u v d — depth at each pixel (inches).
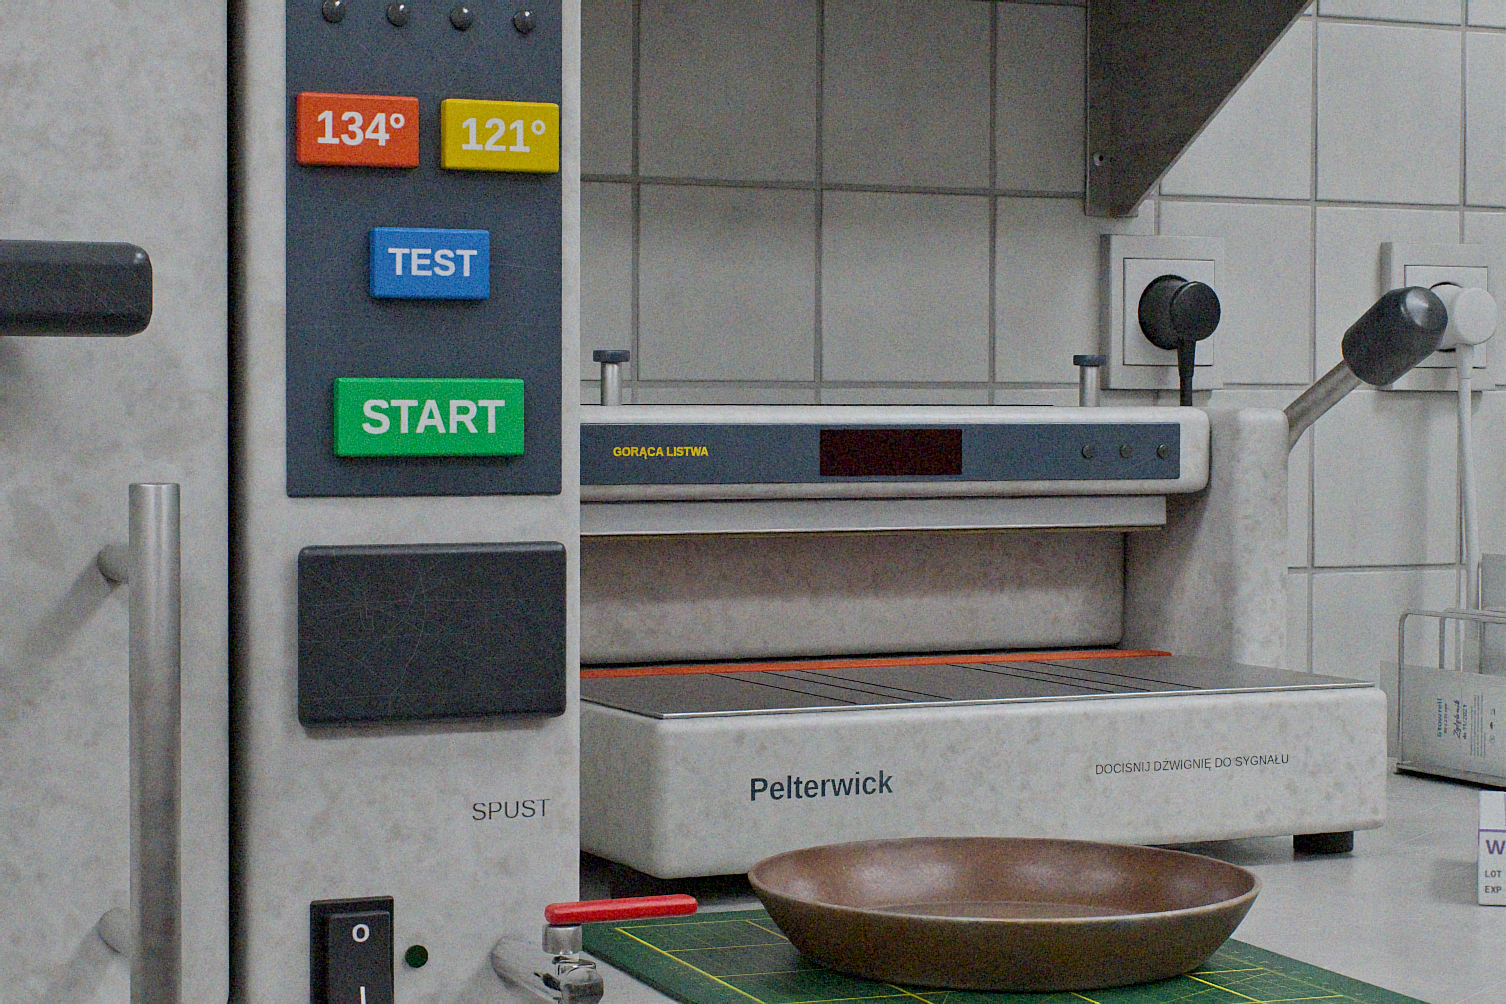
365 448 30.54
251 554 30.53
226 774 30.48
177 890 28.38
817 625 56.07
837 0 61.00
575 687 31.87
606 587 54.28
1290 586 66.00
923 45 61.84
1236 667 54.18
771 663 55.60
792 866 43.65
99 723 29.71
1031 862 45.12
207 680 30.21
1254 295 65.38
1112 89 63.49
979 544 57.45
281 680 30.48
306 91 30.35
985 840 45.30
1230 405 65.21
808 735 46.82
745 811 46.41
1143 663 54.93
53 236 29.39
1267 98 65.38
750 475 52.09
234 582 31.00
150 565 28.14
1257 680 51.72
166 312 29.87
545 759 31.68
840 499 53.83
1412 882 49.02
